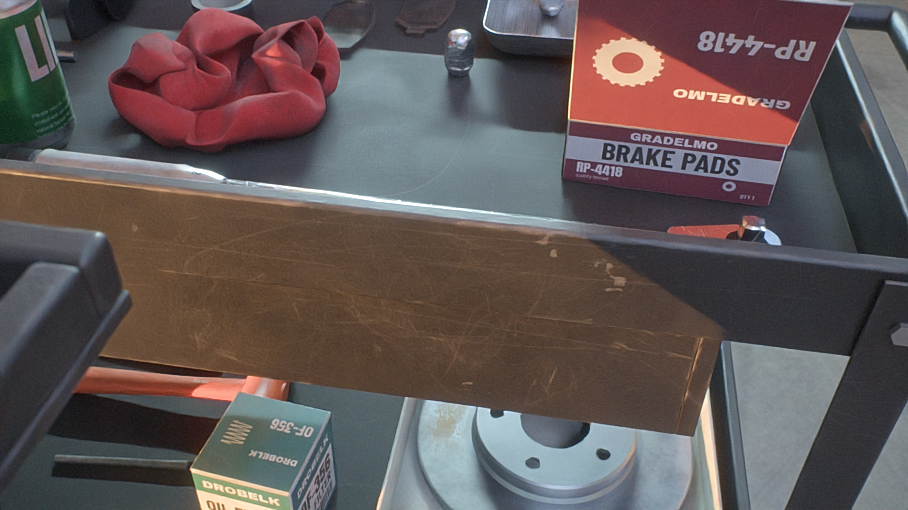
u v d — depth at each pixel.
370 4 0.782
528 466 0.827
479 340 0.522
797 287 0.441
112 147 0.602
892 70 2.574
